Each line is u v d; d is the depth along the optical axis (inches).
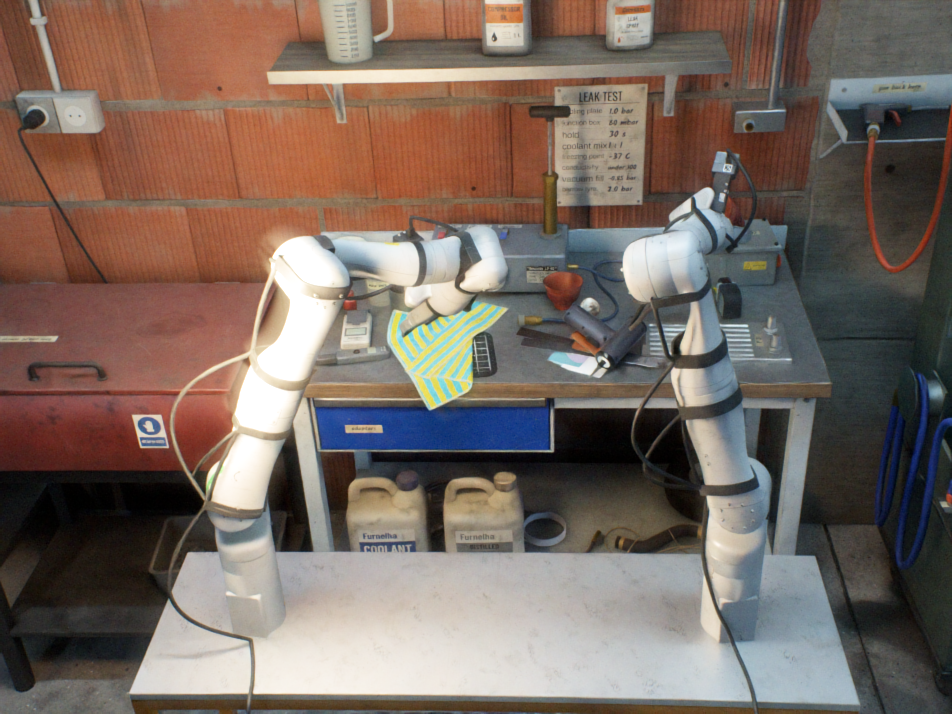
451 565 82.43
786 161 104.26
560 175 106.08
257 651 76.28
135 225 112.15
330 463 126.89
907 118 97.47
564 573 81.22
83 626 107.12
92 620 107.71
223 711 92.90
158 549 110.67
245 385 67.85
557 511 115.76
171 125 106.20
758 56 99.30
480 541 103.75
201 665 75.50
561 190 106.89
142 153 107.93
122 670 112.53
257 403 67.32
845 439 119.56
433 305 77.53
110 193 110.42
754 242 100.18
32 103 103.71
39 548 128.52
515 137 104.53
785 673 72.81
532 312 99.54
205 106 105.00
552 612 78.03
